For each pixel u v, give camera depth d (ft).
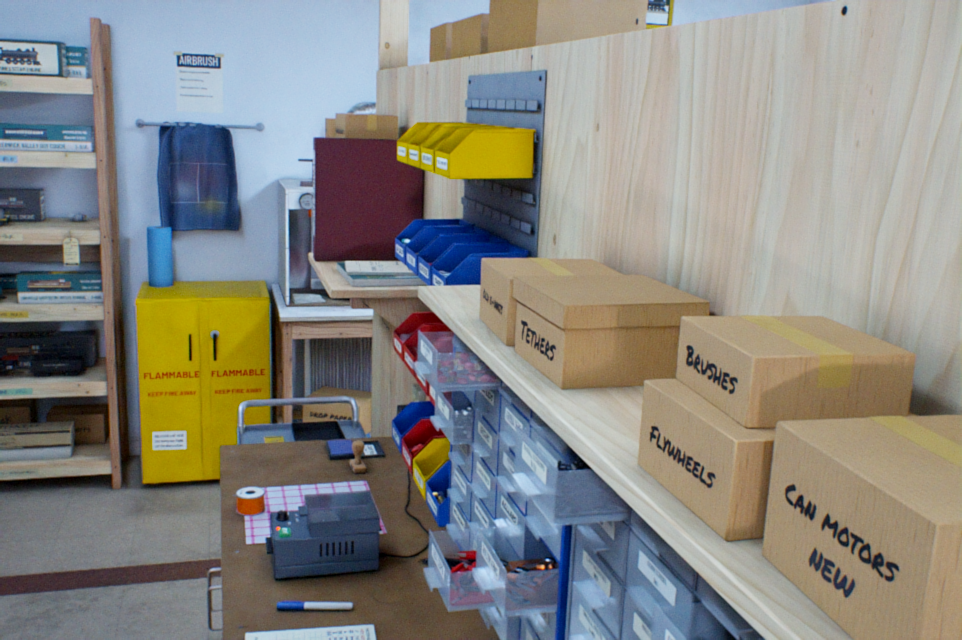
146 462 14.517
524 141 4.933
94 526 13.346
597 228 4.242
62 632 10.710
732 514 2.043
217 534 13.252
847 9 2.541
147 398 14.307
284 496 7.225
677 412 2.258
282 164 15.620
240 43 15.041
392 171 7.634
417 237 6.025
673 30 3.502
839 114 2.583
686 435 2.217
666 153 3.578
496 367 3.481
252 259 15.835
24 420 14.840
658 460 2.362
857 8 2.501
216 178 15.212
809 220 2.724
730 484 2.030
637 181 3.829
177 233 15.433
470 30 7.773
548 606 3.437
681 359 2.415
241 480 7.501
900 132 2.355
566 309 3.049
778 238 2.876
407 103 8.347
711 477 2.108
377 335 10.199
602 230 4.187
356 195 7.602
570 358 3.106
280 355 15.951
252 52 15.117
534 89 5.004
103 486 14.708
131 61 14.691
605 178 4.143
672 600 2.535
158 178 14.867
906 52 2.328
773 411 2.082
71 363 14.370
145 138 14.989
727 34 3.136
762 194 2.955
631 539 2.813
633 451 2.581
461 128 5.171
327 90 15.545
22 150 13.512
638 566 2.738
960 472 1.686
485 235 5.738
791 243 2.812
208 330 14.296
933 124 2.246
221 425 14.691
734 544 2.045
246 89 15.217
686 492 2.223
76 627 10.821
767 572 1.925
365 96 15.723
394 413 9.301
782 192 2.851
